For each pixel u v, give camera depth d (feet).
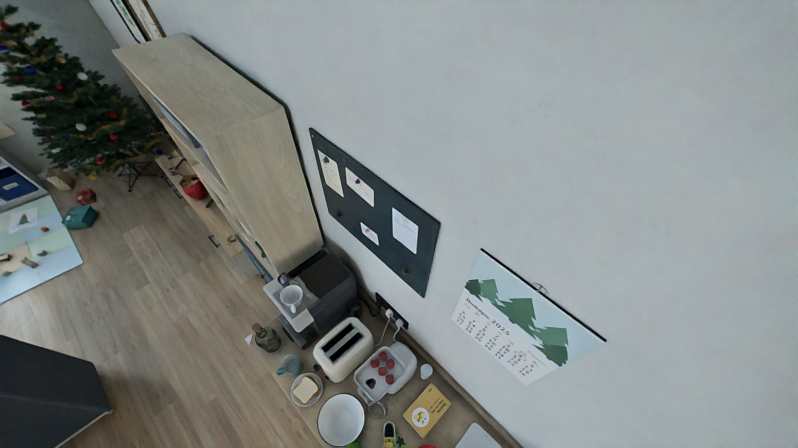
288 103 3.311
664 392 1.813
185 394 7.205
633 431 2.231
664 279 1.424
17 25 7.641
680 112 1.054
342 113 2.635
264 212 3.974
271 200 3.937
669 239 1.309
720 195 1.105
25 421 5.473
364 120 2.457
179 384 7.328
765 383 1.375
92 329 8.064
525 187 1.699
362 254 4.395
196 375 7.453
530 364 2.729
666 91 1.049
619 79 1.121
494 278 2.387
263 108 3.242
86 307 8.415
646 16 0.984
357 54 2.067
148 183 11.278
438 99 1.788
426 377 4.641
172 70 3.679
